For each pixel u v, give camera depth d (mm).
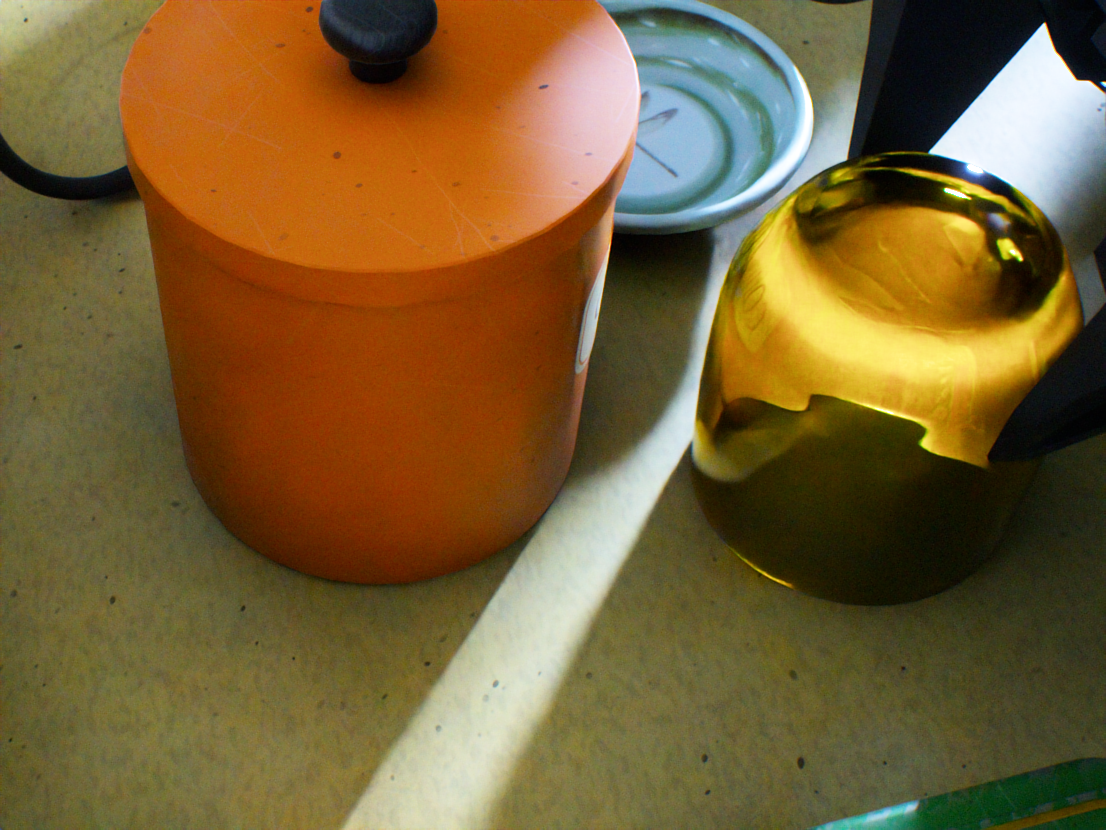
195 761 423
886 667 431
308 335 378
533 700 429
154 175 375
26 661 441
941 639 435
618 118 381
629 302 504
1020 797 338
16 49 577
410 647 439
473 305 372
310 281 362
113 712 431
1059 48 359
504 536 448
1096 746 417
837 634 437
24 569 457
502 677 433
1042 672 429
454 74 385
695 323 498
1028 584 444
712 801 412
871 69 423
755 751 419
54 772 422
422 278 359
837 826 336
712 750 420
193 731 427
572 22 399
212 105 385
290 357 386
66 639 444
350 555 439
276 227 365
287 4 403
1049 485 461
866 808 410
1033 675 429
